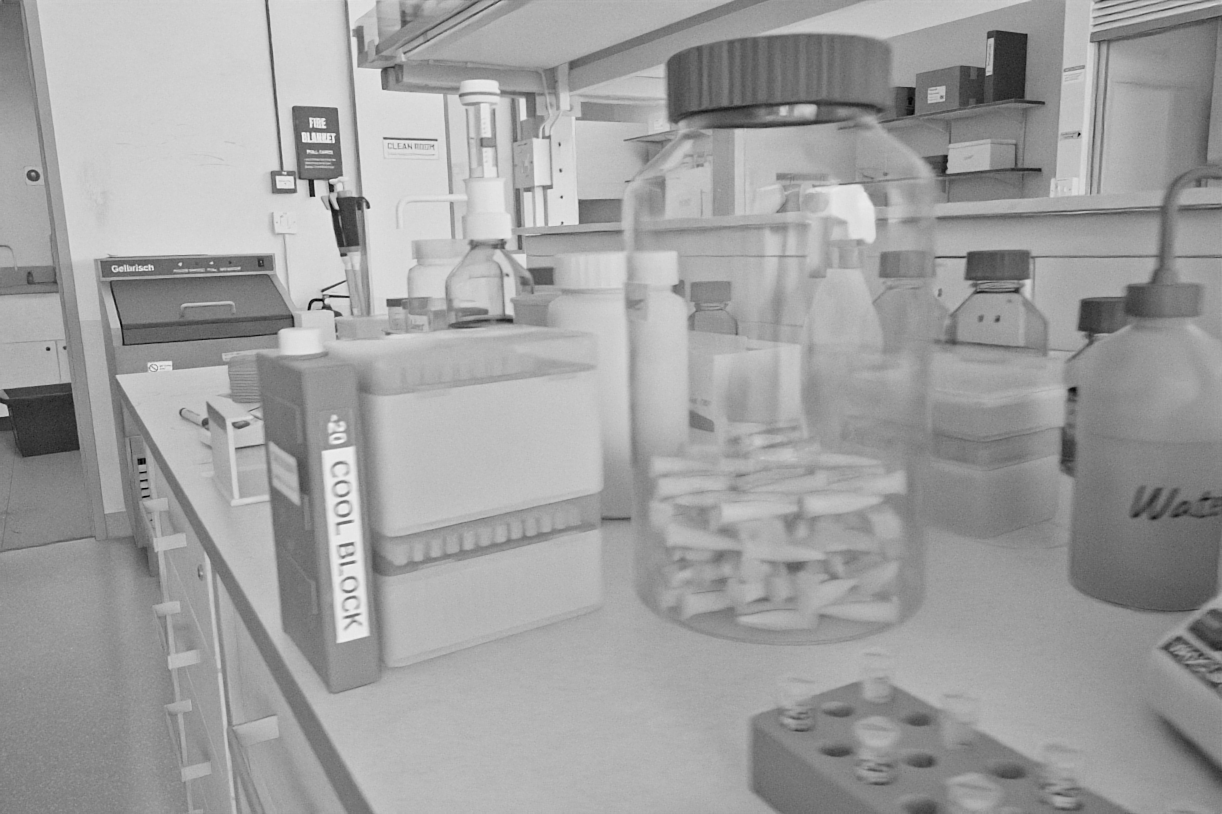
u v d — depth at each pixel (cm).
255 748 82.7
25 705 233.2
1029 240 91.6
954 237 99.0
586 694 41.8
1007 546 59.5
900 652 45.1
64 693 238.8
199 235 368.6
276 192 376.3
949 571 55.5
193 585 114.4
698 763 36.1
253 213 377.6
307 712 42.3
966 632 47.1
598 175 699.8
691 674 43.4
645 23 138.8
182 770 119.4
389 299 141.4
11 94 620.8
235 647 93.1
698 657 45.2
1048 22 430.2
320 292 395.3
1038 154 441.7
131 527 336.2
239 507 73.7
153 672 248.9
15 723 224.4
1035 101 430.4
